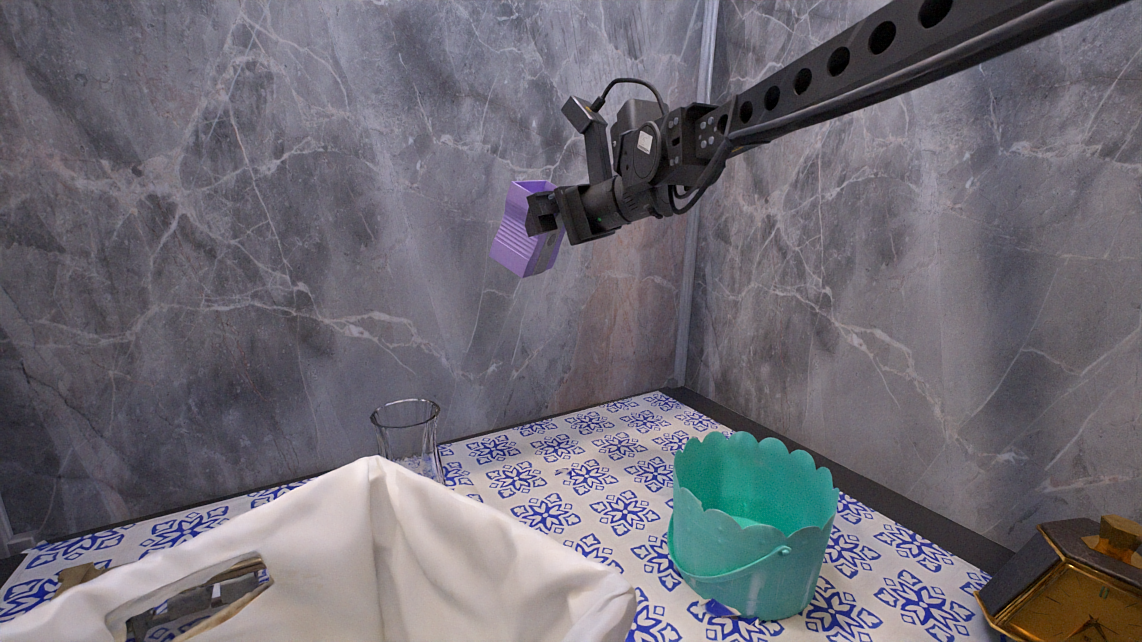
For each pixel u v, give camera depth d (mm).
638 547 578
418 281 724
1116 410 509
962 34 213
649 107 505
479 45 696
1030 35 171
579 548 572
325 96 606
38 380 520
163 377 579
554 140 797
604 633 234
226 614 306
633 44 839
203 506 620
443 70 676
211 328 595
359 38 612
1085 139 508
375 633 376
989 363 600
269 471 669
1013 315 575
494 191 759
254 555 313
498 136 742
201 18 526
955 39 217
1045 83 529
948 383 641
